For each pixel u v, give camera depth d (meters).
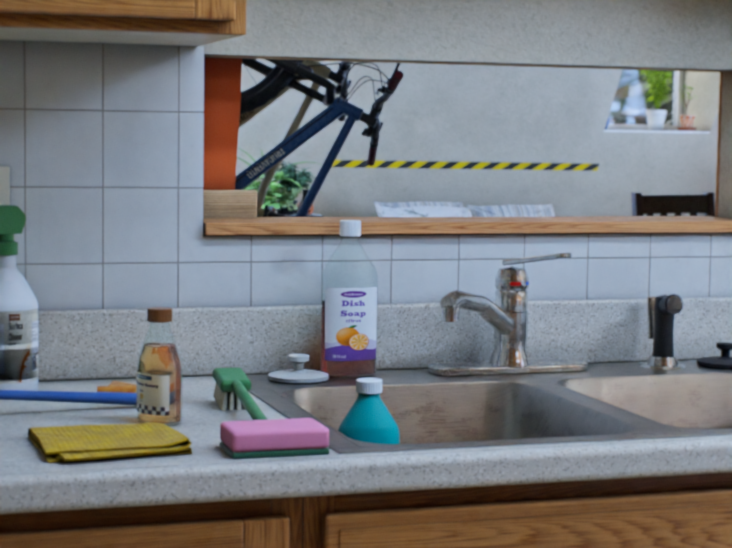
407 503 1.780
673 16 2.487
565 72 8.820
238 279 2.305
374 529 1.747
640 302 2.492
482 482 1.767
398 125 8.756
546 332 2.447
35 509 1.620
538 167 9.187
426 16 2.364
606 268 2.483
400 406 2.227
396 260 2.376
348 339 2.269
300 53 2.311
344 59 2.380
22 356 2.082
